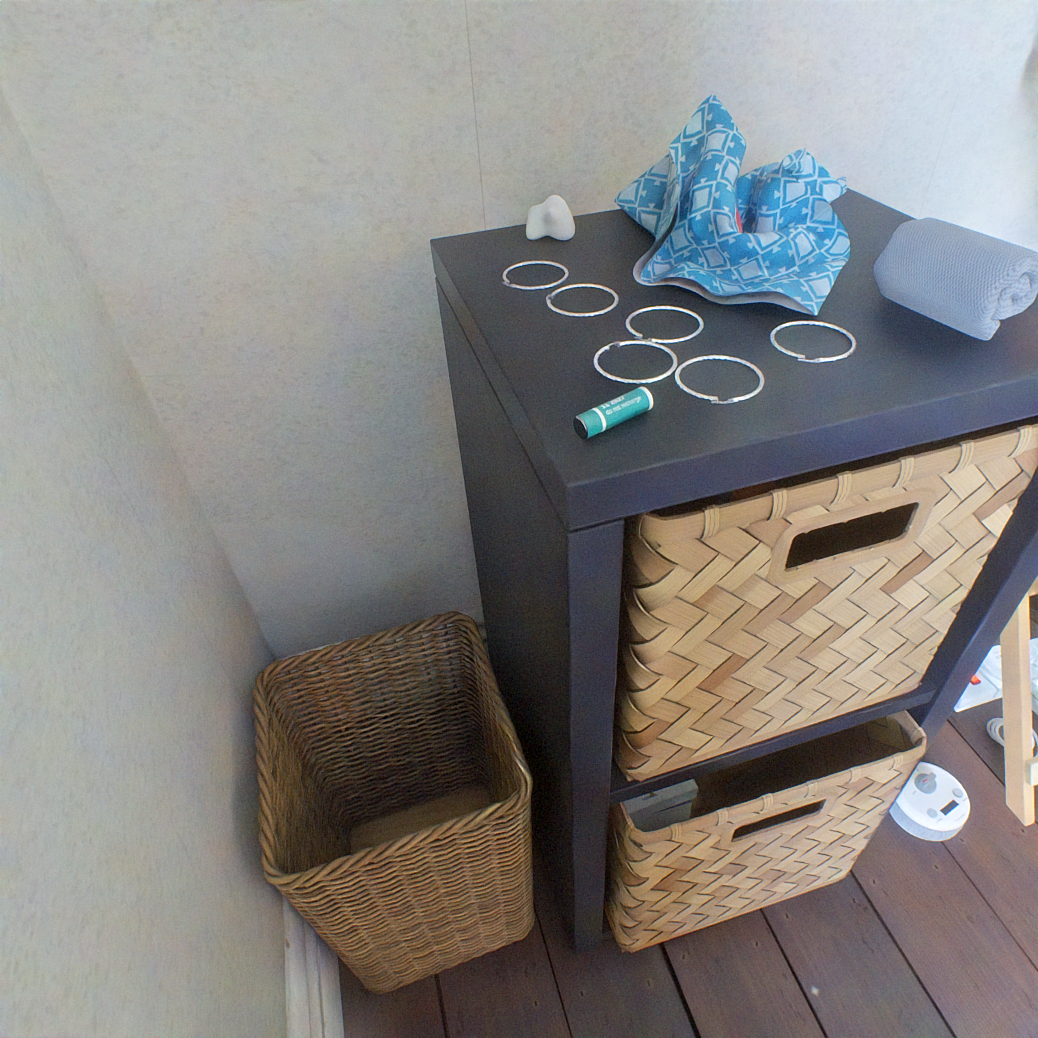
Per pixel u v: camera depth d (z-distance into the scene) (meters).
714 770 0.656
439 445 0.887
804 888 0.873
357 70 0.612
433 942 0.806
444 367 0.819
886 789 0.725
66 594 0.462
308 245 0.691
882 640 0.598
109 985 0.403
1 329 0.460
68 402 0.536
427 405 0.845
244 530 0.883
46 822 0.380
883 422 0.410
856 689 0.644
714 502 0.902
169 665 0.614
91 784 0.436
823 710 0.651
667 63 0.681
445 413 0.859
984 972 0.843
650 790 0.644
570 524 0.388
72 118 0.576
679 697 0.557
